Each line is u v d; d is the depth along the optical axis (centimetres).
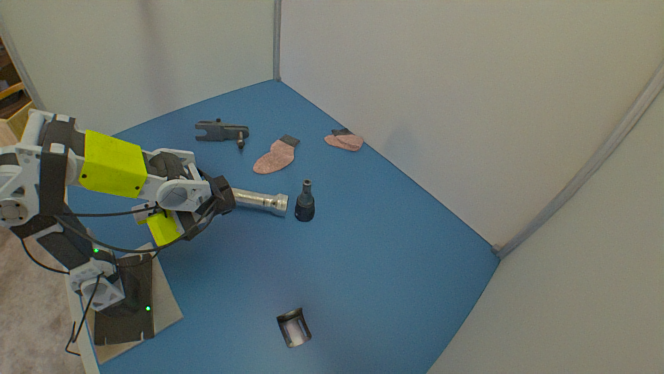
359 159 78.1
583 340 13.7
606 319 12.8
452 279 53.6
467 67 48.8
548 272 29.0
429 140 64.7
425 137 65.3
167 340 37.4
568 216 35.0
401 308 48.2
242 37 86.1
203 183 33.0
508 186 51.9
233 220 58.0
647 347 7.8
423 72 57.6
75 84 54.8
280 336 42.0
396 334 44.3
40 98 48.4
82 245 26.4
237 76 95.4
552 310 21.4
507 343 24.8
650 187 16.3
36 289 97.2
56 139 18.2
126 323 36.0
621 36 24.3
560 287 23.2
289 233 57.8
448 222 65.2
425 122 63.3
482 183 57.2
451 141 59.7
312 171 72.2
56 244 22.0
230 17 78.0
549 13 31.9
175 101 83.3
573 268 23.2
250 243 54.6
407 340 43.6
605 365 9.9
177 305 41.6
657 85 21.7
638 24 21.5
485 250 59.8
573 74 33.1
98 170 22.0
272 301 46.5
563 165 40.4
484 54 44.7
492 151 52.1
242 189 59.0
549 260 31.3
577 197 36.0
